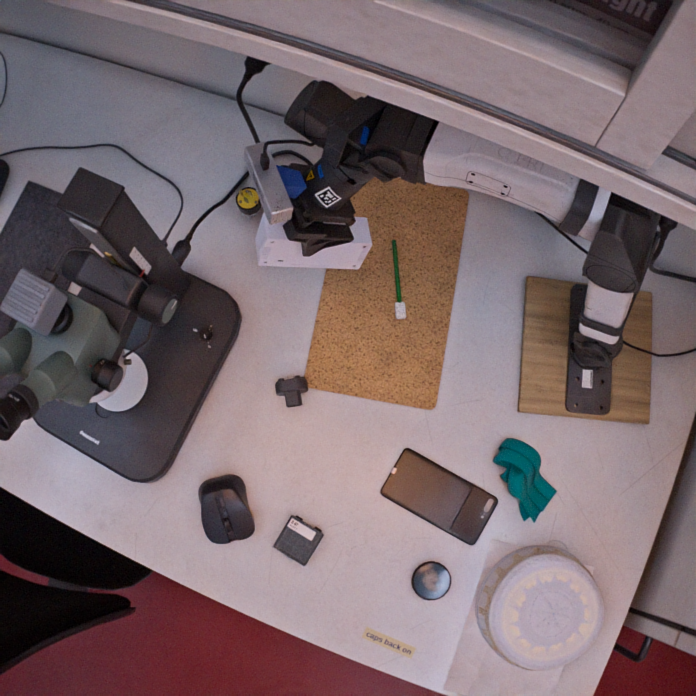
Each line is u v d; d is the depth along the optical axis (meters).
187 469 1.021
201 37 0.369
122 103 1.158
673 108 0.279
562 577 0.915
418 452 1.030
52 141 1.142
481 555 0.997
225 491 0.977
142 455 0.993
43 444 1.026
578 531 1.004
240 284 1.084
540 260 1.097
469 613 0.977
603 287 0.718
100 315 0.769
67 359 0.751
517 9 0.296
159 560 0.990
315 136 0.716
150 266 0.880
